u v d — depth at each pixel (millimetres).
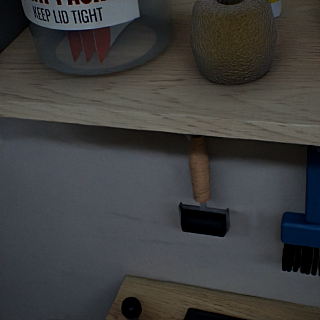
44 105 529
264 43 492
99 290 1122
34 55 602
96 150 911
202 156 772
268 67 519
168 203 932
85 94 533
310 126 460
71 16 516
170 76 540
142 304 1009
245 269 969
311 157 722
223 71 503
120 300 1021
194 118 488
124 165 912
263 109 484
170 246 990
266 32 491
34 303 1215
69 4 510
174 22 624
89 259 1075
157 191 924
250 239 925
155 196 931
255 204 880
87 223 1018
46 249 1096
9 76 574
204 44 495
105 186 952
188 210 846
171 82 532
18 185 1013
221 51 490
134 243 1013
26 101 535
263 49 494
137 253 1026
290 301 982
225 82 512
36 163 968
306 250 828
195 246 972
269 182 847
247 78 508
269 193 859
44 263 1124
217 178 872
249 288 993
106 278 1094
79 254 1075
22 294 1209
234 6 486
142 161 896
